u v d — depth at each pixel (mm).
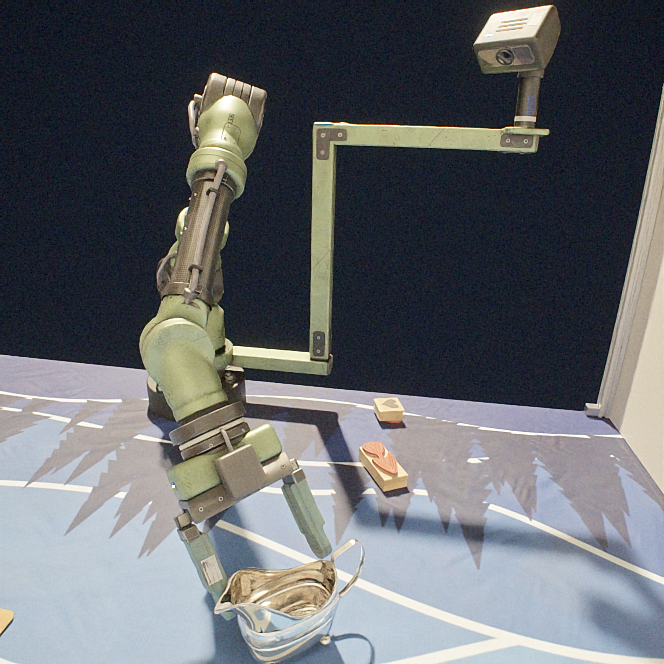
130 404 858
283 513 608
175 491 420
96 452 716
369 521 599
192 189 510
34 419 796
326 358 834
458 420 840
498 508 626
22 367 986
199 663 418
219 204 490
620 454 749
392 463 672
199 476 403
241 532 574
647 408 723
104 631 442
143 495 630
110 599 476
